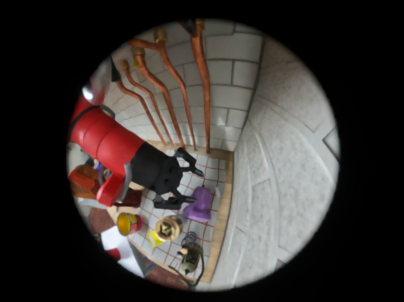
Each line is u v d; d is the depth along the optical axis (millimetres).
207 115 219
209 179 299
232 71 118
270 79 69
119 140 56
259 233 58
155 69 128
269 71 63
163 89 163
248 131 206
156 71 134
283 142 67
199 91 188
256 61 74
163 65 120
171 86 183
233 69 112
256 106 147
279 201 54
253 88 135
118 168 56
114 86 147
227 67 112
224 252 109
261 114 126
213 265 87
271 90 76
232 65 104
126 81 144
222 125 277
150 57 87
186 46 75
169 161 130
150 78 106
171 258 101
